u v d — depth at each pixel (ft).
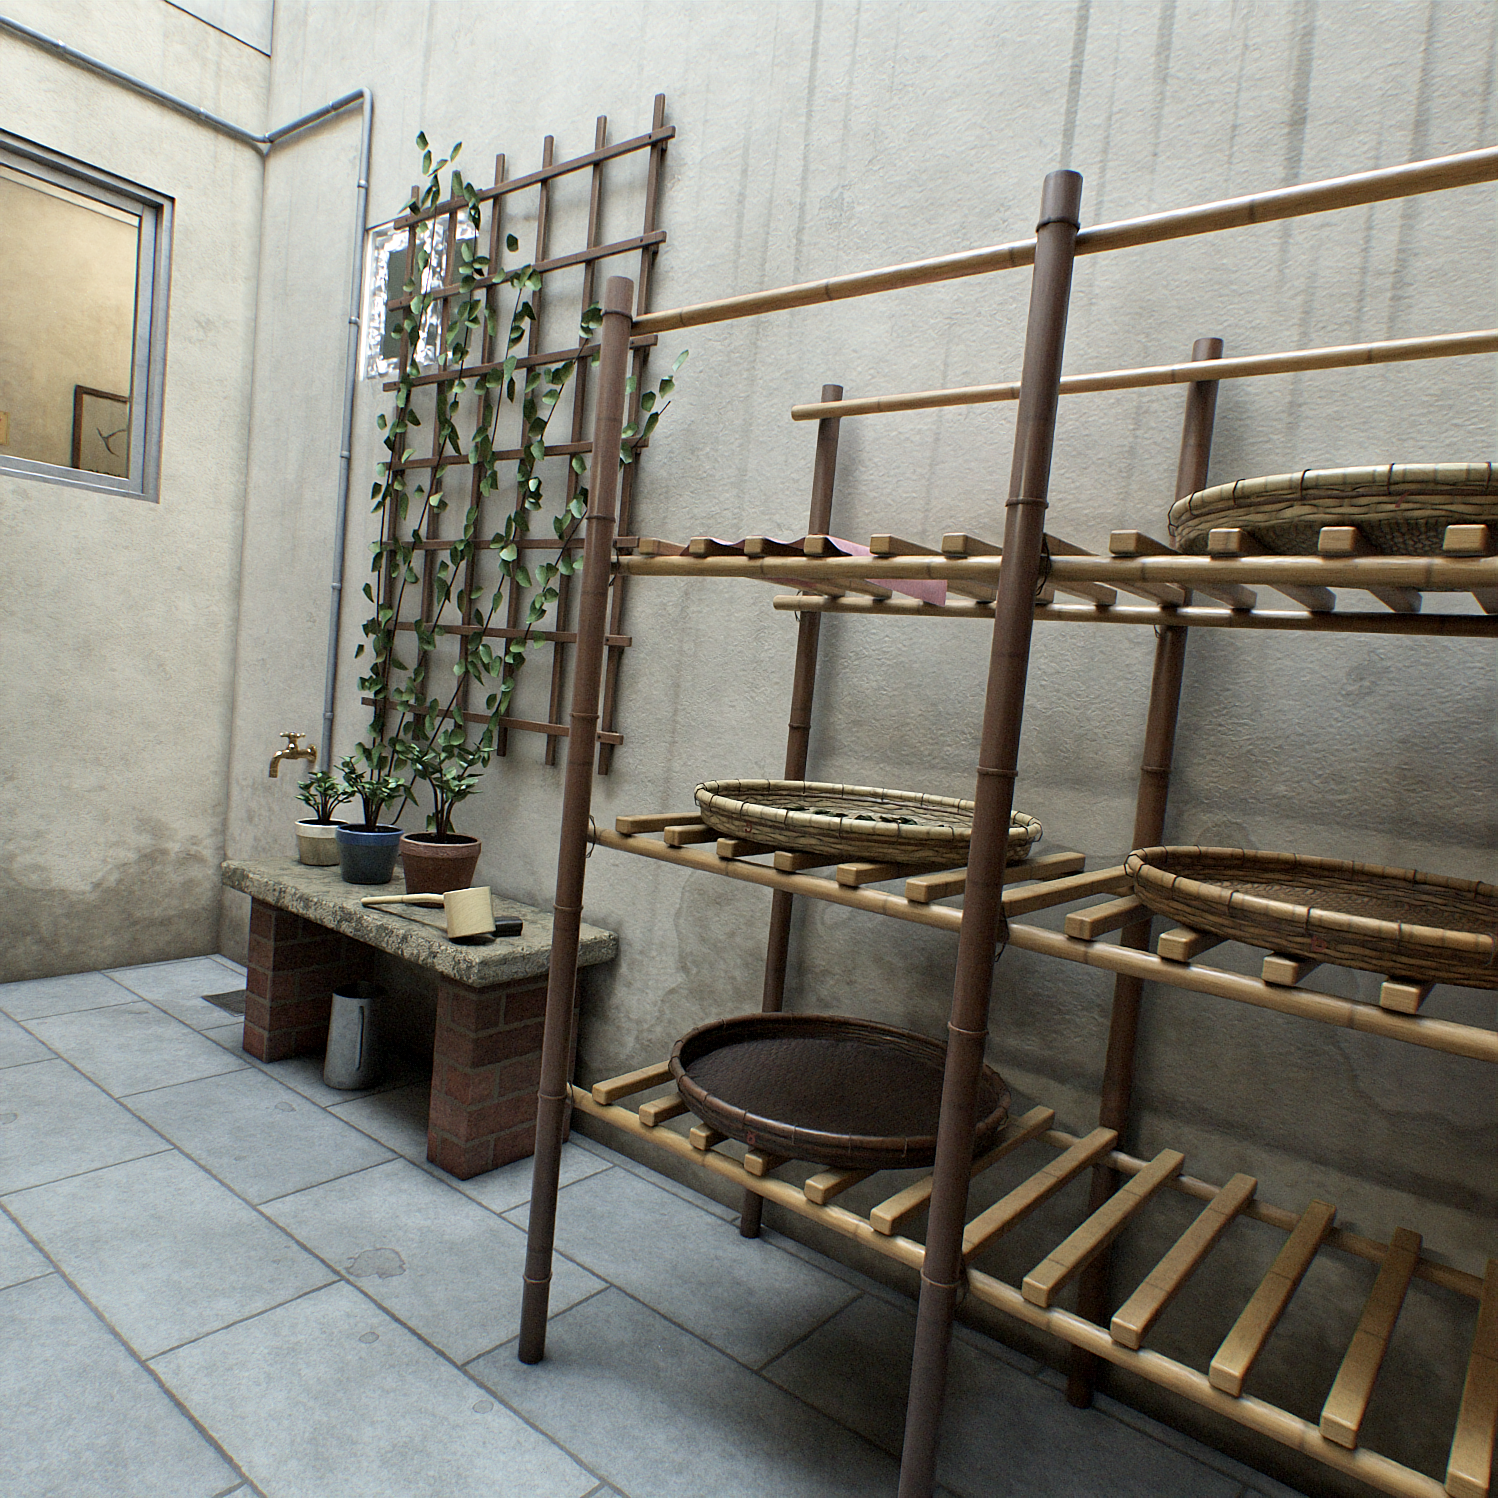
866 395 5.986
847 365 6.066
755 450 6.484
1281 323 4.651
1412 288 4.345
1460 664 4.240
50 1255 5.447
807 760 6.236
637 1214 6.422
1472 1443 2.913
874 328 5.954
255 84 10.123
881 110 5.928
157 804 10.207
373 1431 4.437
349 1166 6.676
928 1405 3.634
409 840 7.302
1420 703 4.325
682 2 6.867
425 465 8.415
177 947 10.516
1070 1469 4.603
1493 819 4.172
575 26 7.504
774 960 6.144
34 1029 8.405
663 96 6.883
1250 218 3.133
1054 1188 4.303
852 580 4.920
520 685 7.864
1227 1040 4.784
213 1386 4.612
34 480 9.159
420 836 7.677
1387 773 4.397
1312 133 4.576
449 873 7.326
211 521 10.285
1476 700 4.207
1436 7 4.295
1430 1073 4.301
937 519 5.704
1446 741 4.269
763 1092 4.891
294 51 9.922
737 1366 5.083
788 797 5.502
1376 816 4.421
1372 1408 4.426
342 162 9.400
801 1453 4.545
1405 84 4.362
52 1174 6.242
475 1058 6.579
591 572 4.685
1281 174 4.652
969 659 5.585
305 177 9.793
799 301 4.155
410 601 8.741
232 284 10.176
